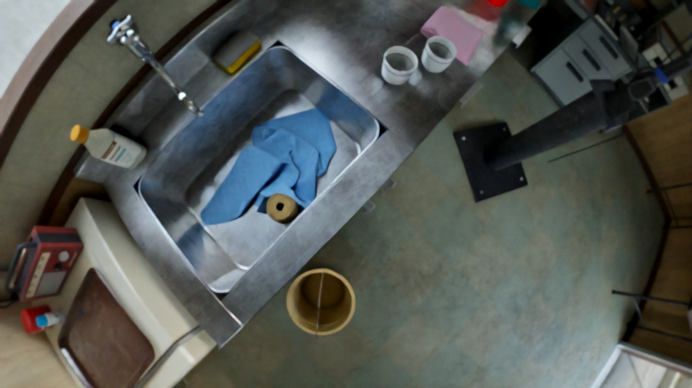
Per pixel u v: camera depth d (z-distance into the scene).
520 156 1.026
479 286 1.231
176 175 0.594
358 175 0.491
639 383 1.047
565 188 1.302
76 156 0.397
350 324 1.210
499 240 1.262
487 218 1.278
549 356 1.159
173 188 0.611
